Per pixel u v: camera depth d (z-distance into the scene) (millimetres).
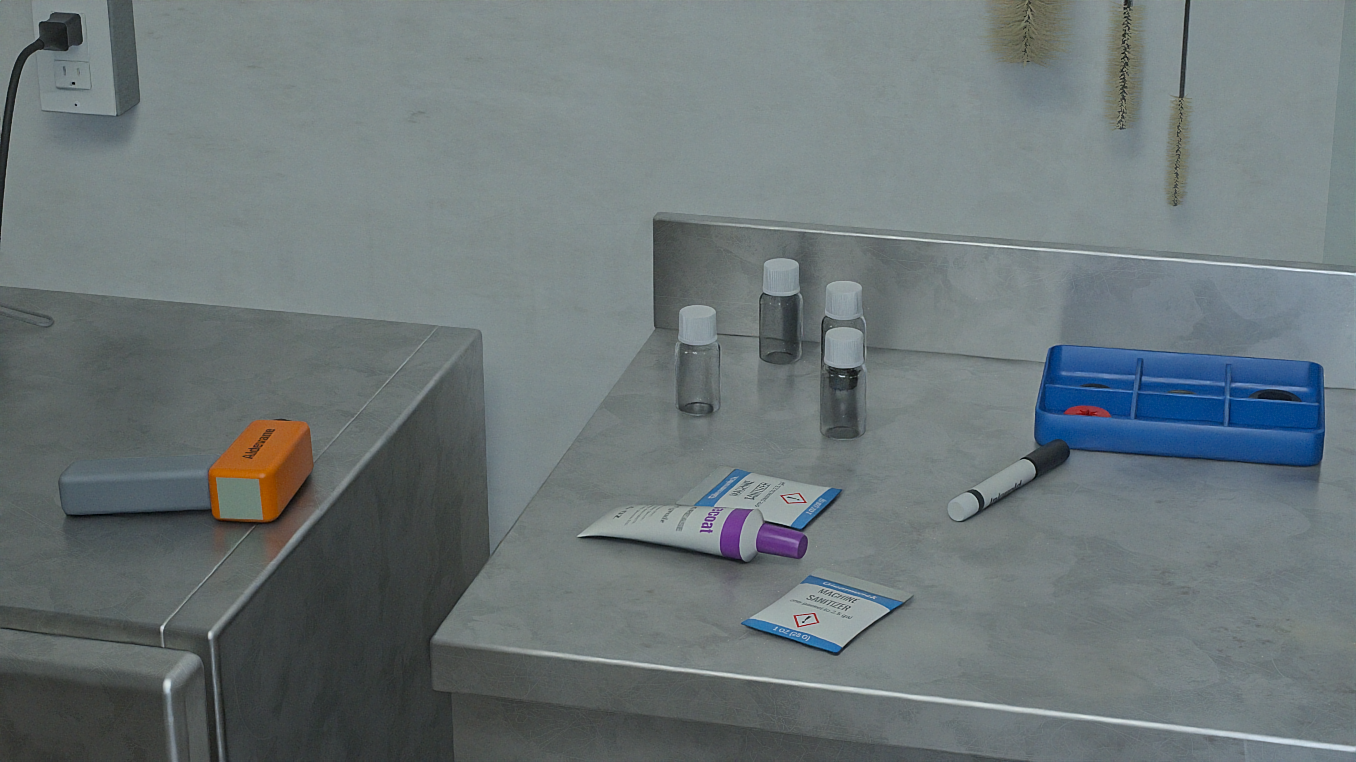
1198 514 2037
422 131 2393
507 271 2422
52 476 2111
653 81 2323
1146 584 1934
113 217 2499
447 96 2375
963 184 2289
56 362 2323
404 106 2388
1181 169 2239
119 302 2451
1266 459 2113
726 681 1820
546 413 2463
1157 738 1758
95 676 1837
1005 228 2294
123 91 2411
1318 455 2107
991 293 2297
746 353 2332
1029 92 2247
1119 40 2173
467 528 2396
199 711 1861
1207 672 1816
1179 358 2248
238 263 2485
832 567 1961
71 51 2390
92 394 2259
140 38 2427
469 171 2396
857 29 2263
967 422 2196
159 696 1827
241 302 2499
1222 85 2206
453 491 2349
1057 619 1886
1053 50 2167
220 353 2339
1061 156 2260
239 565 1969
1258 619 1884
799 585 1925
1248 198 2234
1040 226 2286
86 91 2402
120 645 1868
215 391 2263
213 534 2016
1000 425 2190
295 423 2092
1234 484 2085
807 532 2013
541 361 2446
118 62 2397
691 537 1967
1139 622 1881
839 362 2138
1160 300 2263
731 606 1907
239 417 2213
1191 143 2229
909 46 2258
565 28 2326
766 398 2243
